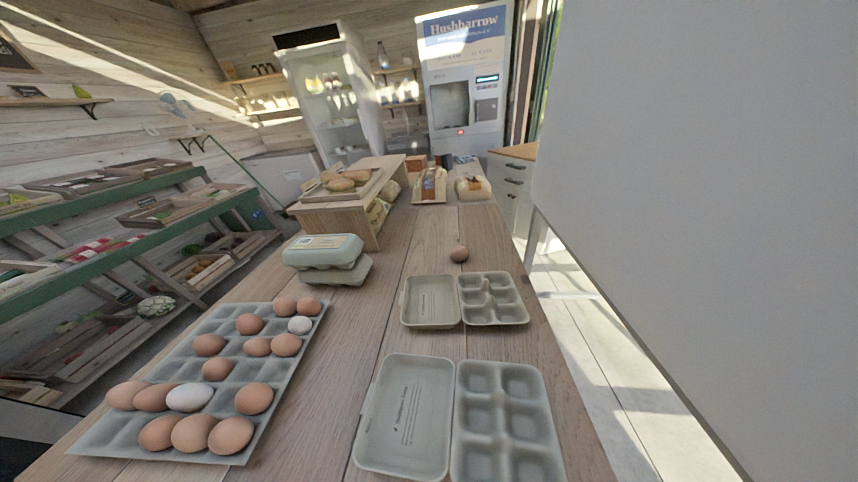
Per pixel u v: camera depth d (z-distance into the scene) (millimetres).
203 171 2057
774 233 202
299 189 3034
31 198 1329
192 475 299
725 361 245
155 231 1488
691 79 263
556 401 322
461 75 2066
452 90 2370
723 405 250
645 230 340
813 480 187
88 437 334
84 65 1692
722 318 246
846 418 169
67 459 331
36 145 1479
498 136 2340
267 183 3020
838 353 171
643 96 330
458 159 1510
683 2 267
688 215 276
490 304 437
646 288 345
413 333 444
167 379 413
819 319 179
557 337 1192
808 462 189
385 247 727
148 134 2025
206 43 2613
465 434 283
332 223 646
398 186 1116
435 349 410
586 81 466
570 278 1538
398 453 291
